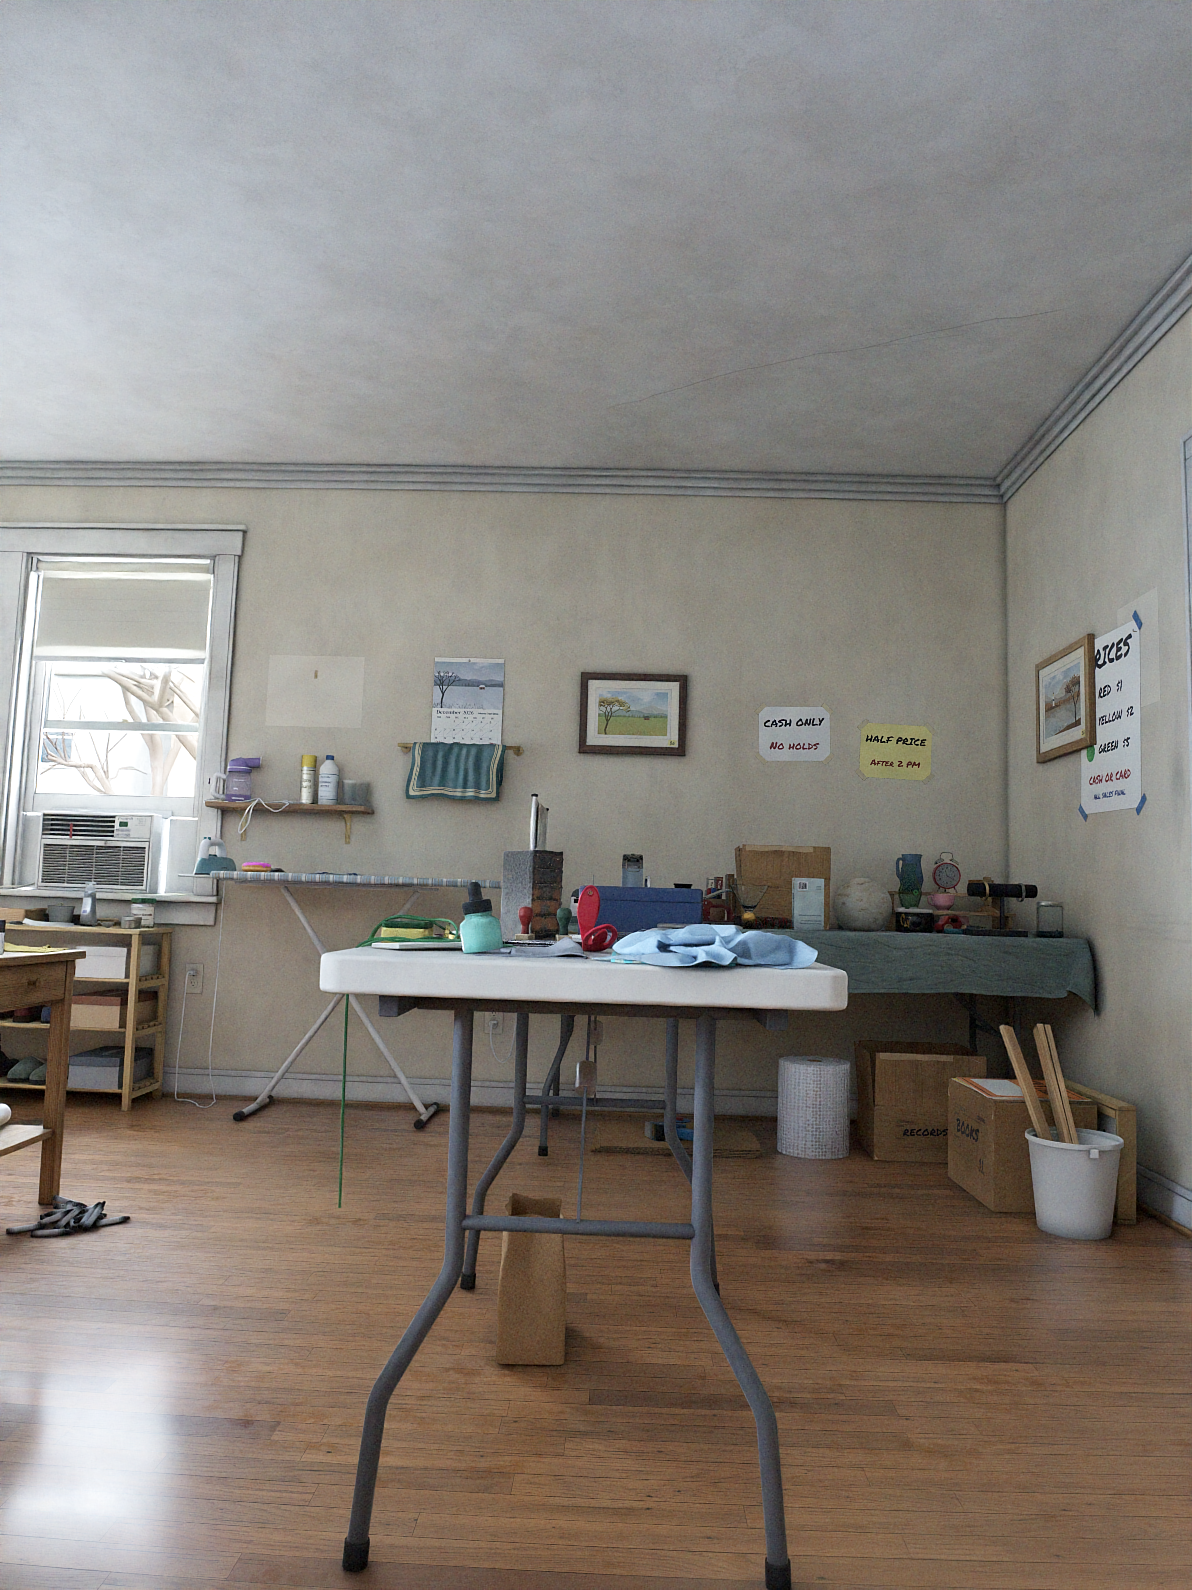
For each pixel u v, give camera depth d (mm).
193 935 4325
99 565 4491
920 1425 1704
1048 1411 1760
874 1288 2336
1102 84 2246
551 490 4450
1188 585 2886
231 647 4415
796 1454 1603
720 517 4432
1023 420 3838
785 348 3406
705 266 2978
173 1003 4300
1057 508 3848
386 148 2534
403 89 2341
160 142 2526
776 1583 1267
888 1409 1759
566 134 2471
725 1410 1742
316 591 4448
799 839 4296
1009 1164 2980
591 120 2423
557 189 2669
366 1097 4228
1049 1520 1433
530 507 4458
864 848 4285
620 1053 4234
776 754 4330
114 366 3645
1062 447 3813
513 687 4386
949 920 4062
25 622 4471
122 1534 1334
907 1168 3455
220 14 2141
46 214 2809
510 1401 1752
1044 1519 1435
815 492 4419
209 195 2723
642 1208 2914
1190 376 2922
